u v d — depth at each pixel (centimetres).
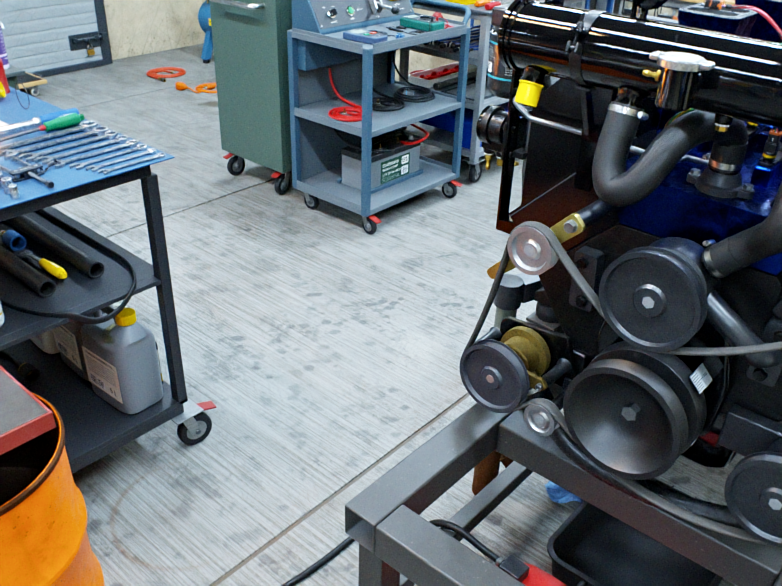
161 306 189.1
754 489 110.8
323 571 178.1
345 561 180.8
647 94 107.2
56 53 540.3
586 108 118.1
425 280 299.9
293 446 214.9
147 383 197.2
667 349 111.2
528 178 140.0
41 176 158.6
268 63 335.2
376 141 349.0
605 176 110.6
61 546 129.0
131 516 190.4
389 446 216.3
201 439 214.3
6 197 148.9
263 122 352.5
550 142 134.1
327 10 311.0
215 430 219.6
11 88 213.9
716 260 108.2
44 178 157.8
